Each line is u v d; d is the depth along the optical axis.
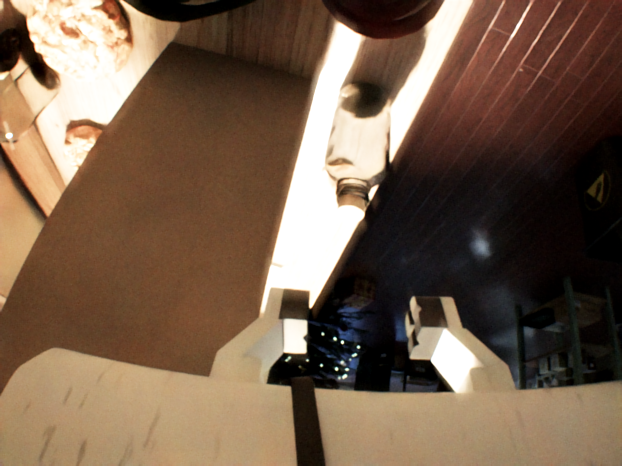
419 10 0.192
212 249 0.173
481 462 0.069
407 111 0.260
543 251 1.900
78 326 0.138
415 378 4.245
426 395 0.086
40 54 0.255
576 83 1.048
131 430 0.073
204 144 0.206
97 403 0.078
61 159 0.382
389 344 3.741
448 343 0.116
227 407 0.081
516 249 1.931
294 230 0.424
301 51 0.234
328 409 0.082
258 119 0.222
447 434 0.076
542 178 1.453
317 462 0.066
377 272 2.422
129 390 0.082
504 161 1.425
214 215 0.183
